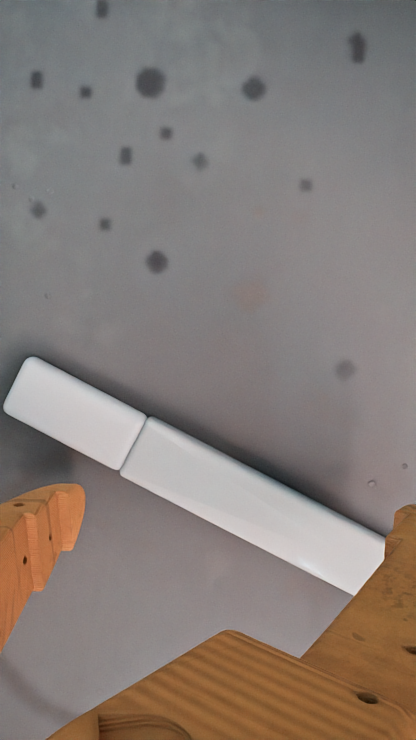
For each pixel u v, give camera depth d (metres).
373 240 0.110
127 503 0.119
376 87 0.107
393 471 0.117
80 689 0.125
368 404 0.115
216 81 0.107
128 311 0.113
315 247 0.111
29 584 0.095
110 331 0.114
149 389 0.115
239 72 0.107
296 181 0.109
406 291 0.112
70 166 0.110
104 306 0.113
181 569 0.120
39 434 0.117
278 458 0.117
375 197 0.109
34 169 0.110
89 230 0.111
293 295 0.112
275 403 0.115
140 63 0.107
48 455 0.118
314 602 0.121
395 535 0.086
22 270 0.113
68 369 0.115
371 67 0.106
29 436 0.117
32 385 0.110
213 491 0.112
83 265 0.112
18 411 0.111
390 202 0.109
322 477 0.117
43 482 0.118
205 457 0.111
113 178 0.110
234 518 0.113
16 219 0.111
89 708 0.125
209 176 0.109
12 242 0.112
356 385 0.114
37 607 0.122
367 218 0.110
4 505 0.096
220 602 0.121
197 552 0.120
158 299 0.113
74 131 0.109
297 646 0.122
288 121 0.108
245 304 0.113
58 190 0.110
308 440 0.116
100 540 0.120
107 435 0.111
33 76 0.107
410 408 0.115
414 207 0.109
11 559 0.088
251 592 0.121
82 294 0.113
